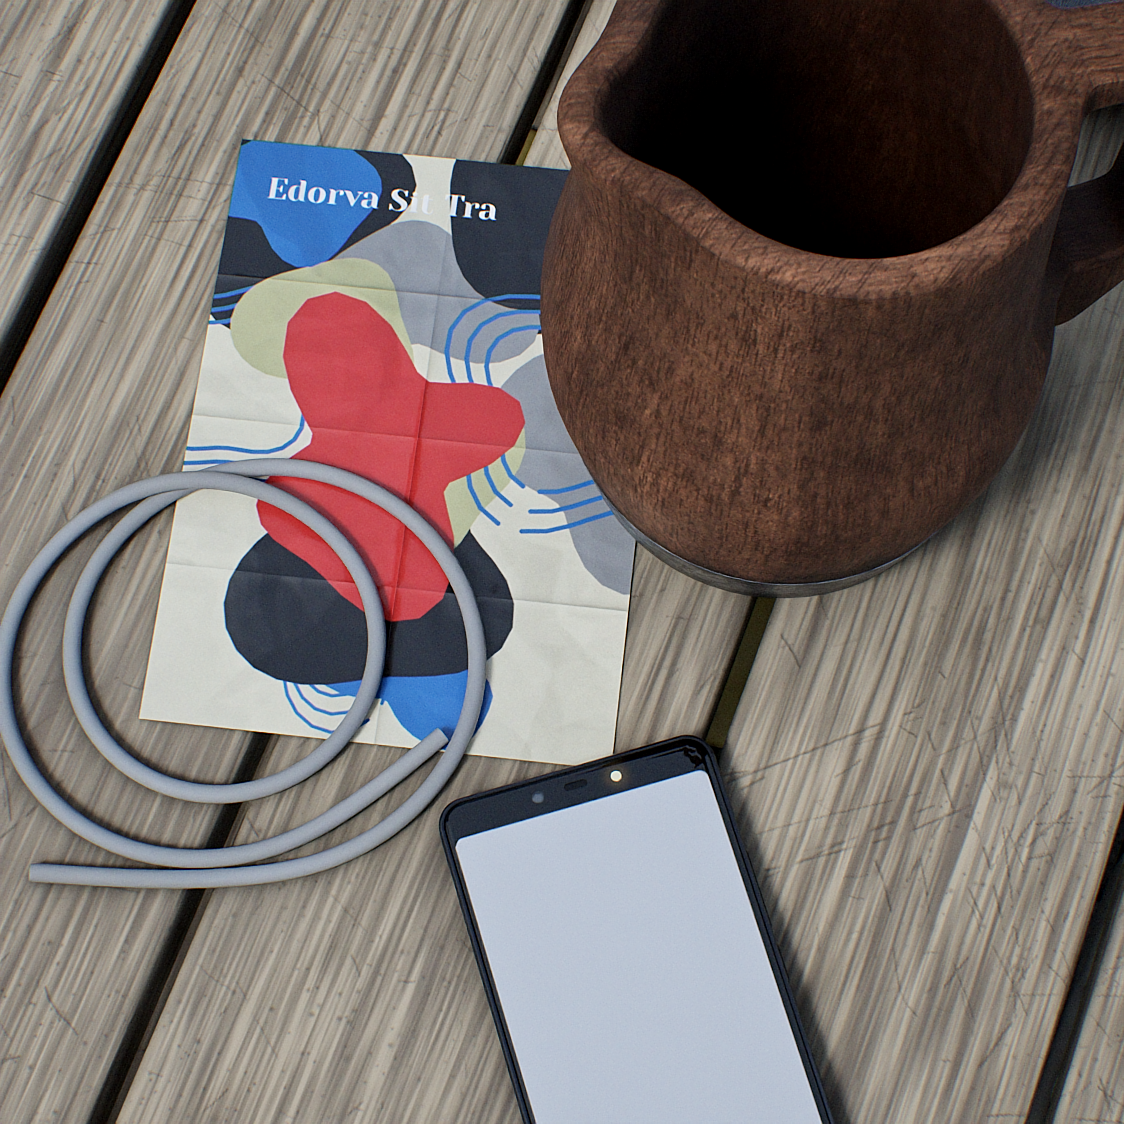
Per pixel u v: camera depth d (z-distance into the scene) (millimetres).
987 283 594
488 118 800
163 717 730
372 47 810
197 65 807
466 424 762
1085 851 716
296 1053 696
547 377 767
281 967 705
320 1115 690
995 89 640
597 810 711
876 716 730
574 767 716
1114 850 1297
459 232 785
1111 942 707
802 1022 690
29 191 791
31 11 815
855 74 685
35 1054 696
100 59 808
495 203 788
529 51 809
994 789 722
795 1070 685
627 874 705
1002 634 739
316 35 811
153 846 712
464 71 806
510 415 763
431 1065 695
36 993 702
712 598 743
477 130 799
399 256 782
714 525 675
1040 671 735
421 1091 692
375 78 806
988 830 718
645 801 712
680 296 607
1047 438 761
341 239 784
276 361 769
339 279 779
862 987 702
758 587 725
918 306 588
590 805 712
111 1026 699
